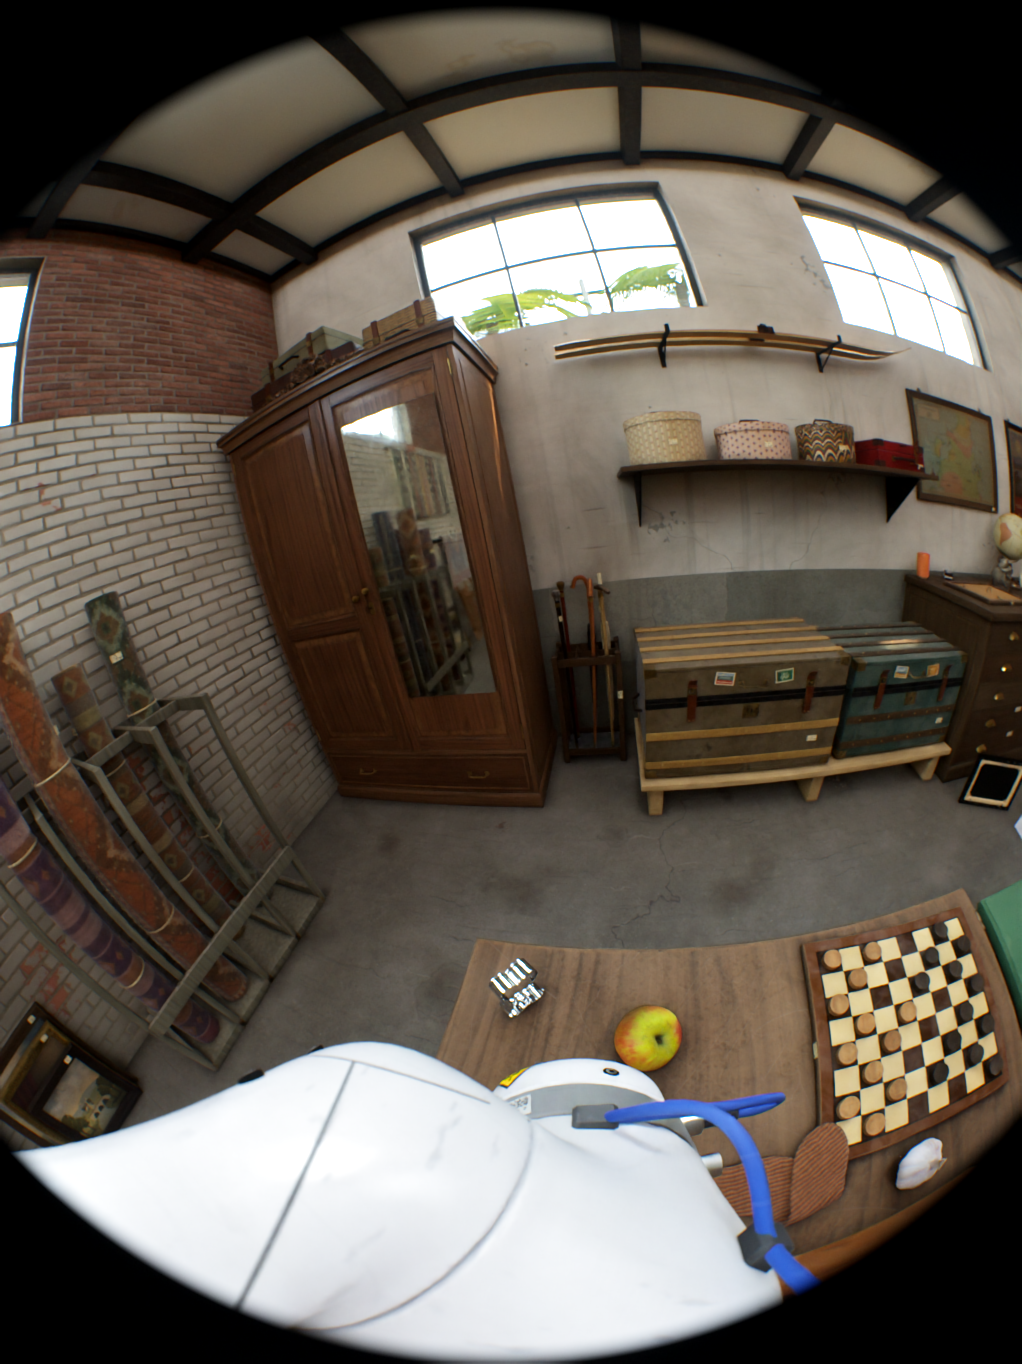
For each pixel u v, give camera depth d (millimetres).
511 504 1653
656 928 1095
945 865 755
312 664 1772
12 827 391
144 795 962
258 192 544
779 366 1134
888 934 276
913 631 1170
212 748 1413
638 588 1827
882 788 1234
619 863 1394
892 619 1460
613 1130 51
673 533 1664
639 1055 259
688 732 1376
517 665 1542
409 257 1233
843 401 1090
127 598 1030
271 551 1548
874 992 225
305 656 1762
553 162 764
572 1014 360
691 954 392
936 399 806
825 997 257
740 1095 207
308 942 1234
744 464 1160
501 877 1452
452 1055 329
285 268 1265
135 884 712
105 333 586
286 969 1111
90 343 543
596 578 1859
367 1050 52
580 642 2028
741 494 1488
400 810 1953
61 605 757
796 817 1313
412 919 1317
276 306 1437
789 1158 111
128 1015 492
